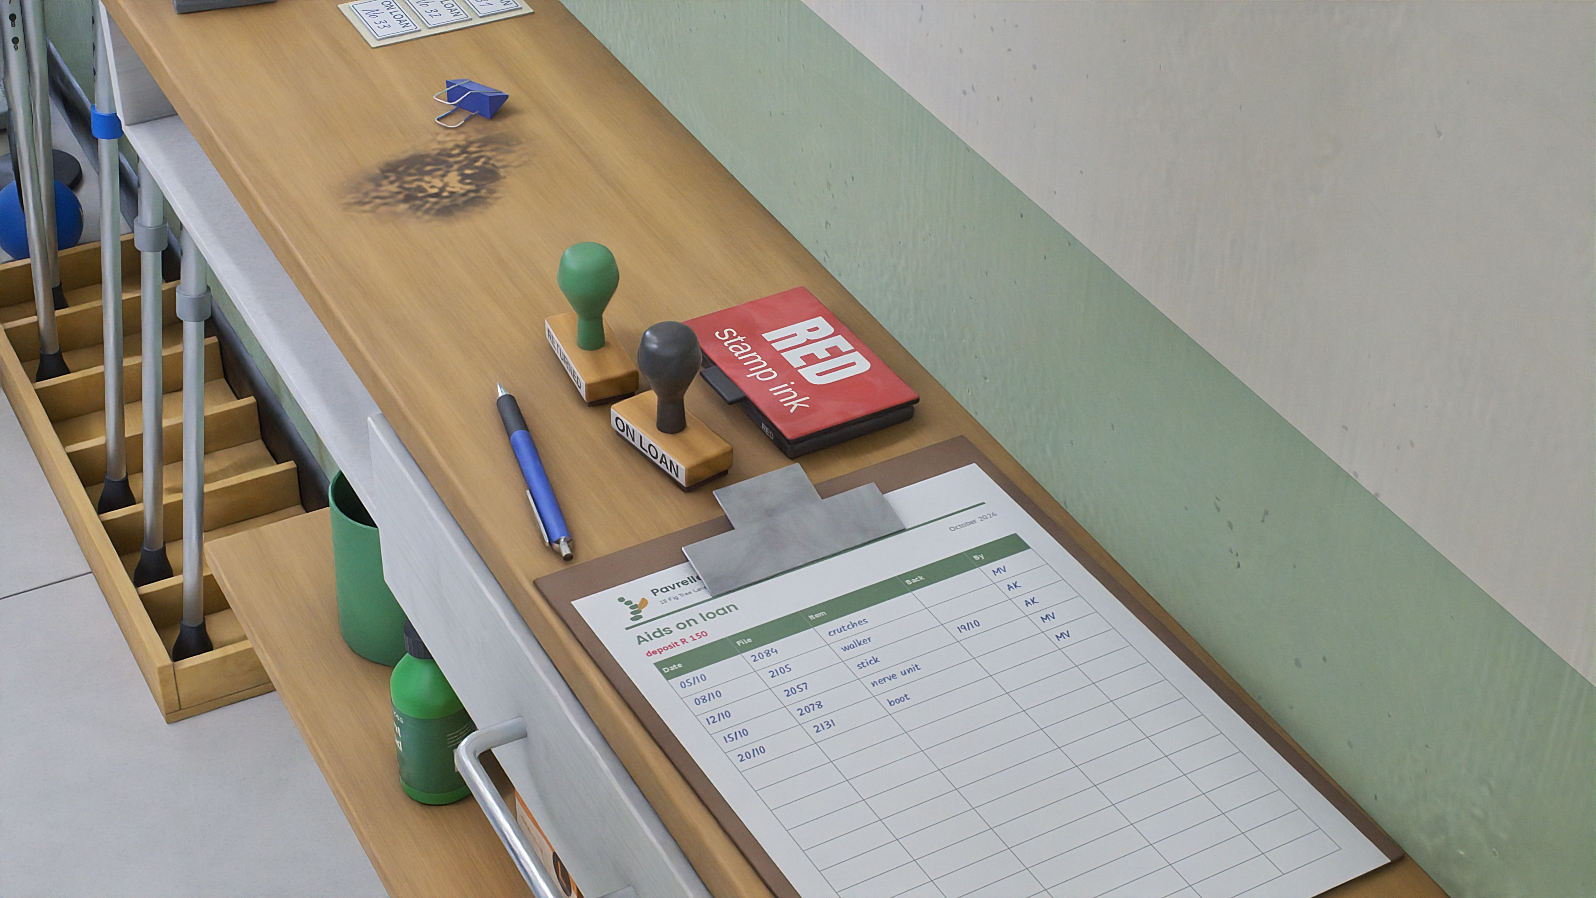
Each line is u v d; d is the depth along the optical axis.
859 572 1.152
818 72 1.305
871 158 1.278
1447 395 0.919
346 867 2.224
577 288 1.237
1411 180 0.904
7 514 2.614
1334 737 1.045
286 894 2.197
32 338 2.798
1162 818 1.029
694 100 1.459
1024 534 1.175
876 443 1.236
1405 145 0.902
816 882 0.999
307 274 1.354
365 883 2.209
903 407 1.240
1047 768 1.052
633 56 1.523
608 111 1.495
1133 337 1.101
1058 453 1.188
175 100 1.529
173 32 1.568
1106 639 1.117
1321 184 0.952
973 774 1.048
